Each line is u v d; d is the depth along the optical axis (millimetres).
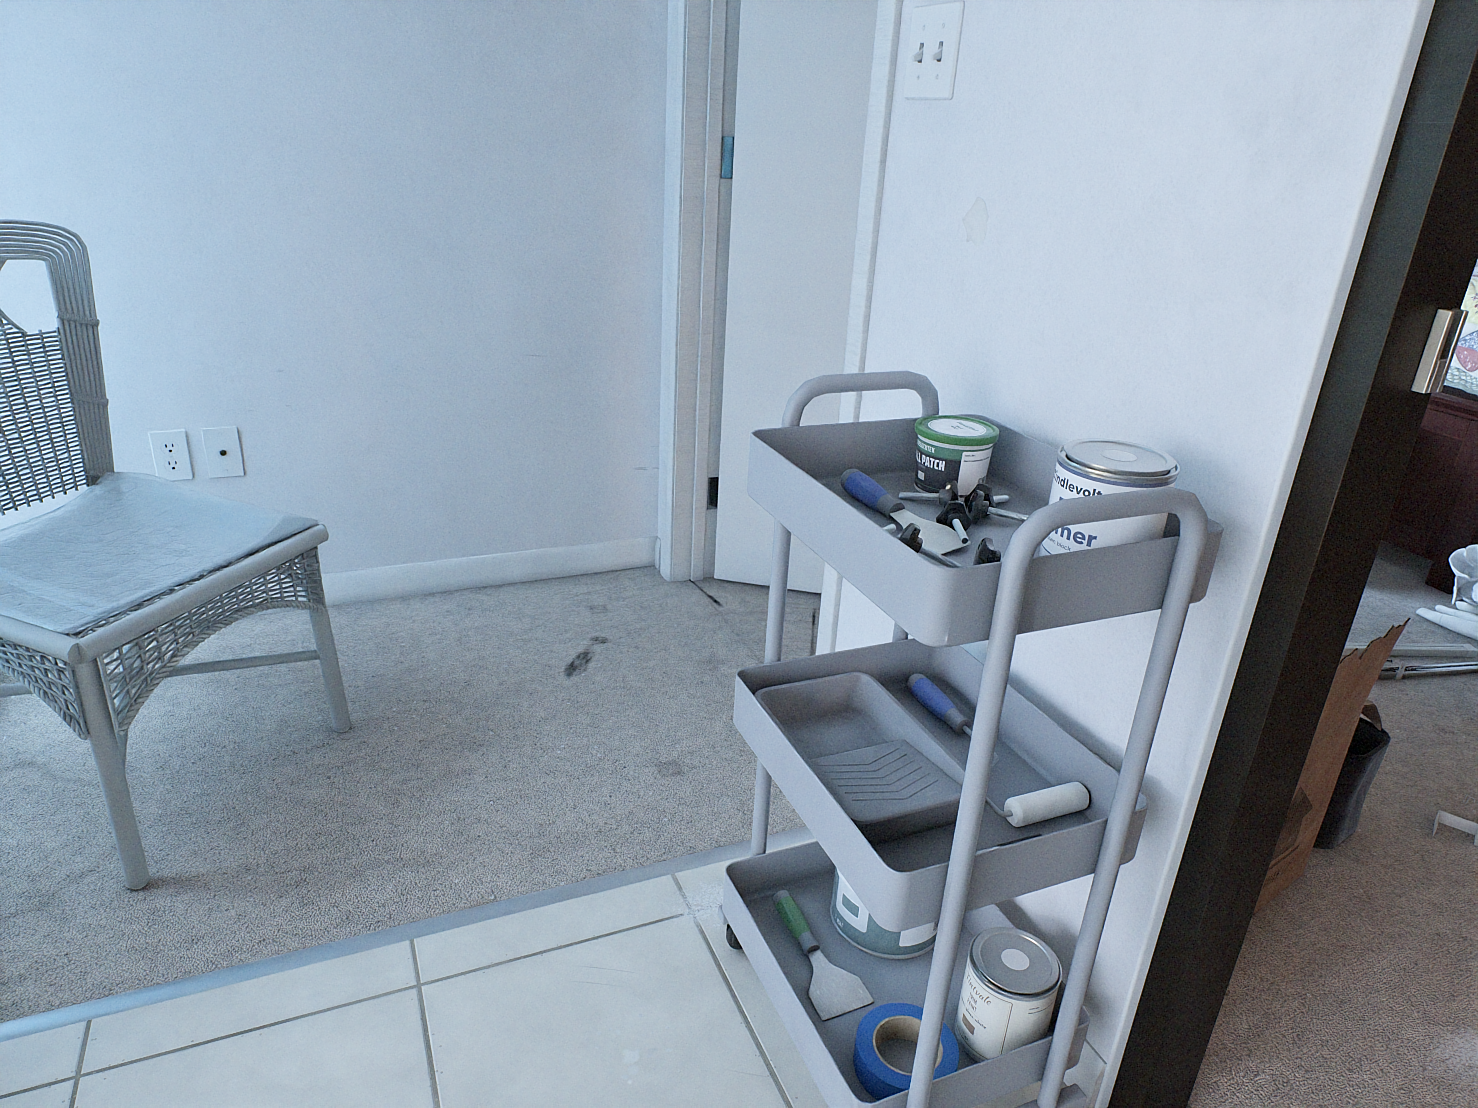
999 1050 1152
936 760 1141
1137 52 994
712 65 2107
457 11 2002
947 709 1260
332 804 1707
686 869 1603
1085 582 850
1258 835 1045
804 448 1145
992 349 1260
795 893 1415
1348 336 843
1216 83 914
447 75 2040
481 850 1621
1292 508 911
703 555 2583
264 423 2165
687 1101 1226
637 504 2601
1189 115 945
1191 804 1053
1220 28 903
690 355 2360
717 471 2513
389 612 2356
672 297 2306
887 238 1456
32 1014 1292
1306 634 935
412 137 2059
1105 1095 1235
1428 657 2419
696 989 1384
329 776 1777
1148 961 1147
